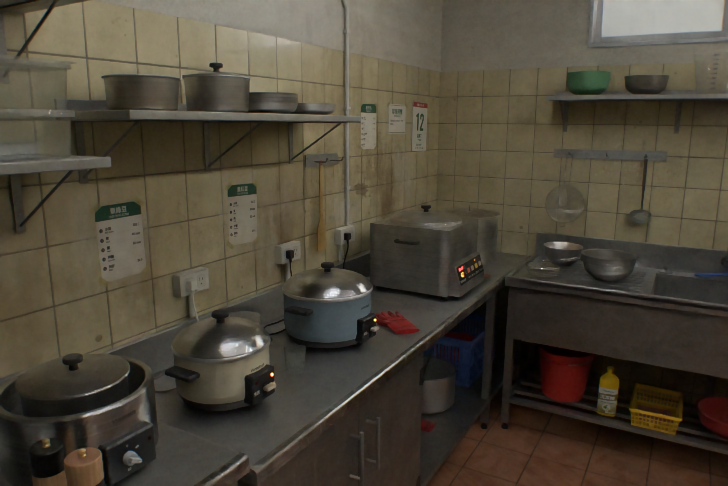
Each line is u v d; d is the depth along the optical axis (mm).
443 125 3394
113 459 1035
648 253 2917
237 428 1380
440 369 2909
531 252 3261
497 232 3063
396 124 2926
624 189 2952
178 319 1786
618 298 2482
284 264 2231
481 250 2993
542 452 2693
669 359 2440
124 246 1579
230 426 1389
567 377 2787
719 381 2880
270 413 1454
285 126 2144
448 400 2713
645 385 2812
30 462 912
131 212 1588
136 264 1621
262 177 2061
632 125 2880
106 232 1525
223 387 1405
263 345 1465
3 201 1282
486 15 3151
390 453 1834
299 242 2244
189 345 1410
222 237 1915
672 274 2806
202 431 1365
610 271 2601
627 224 2975
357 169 2637
